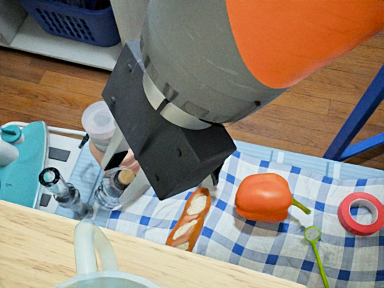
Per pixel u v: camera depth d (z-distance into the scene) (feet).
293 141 5.436
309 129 5.507
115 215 2.054
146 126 1.004
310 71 0.691
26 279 0.757
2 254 0.780
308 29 0.560
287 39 0.583
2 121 5.743
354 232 1.946
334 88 5.782
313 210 2.031
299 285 0.736
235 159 2.168
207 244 1.973
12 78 6.069
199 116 0.822
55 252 0.777
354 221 1.932
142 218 2.043
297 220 2.011
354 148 4.862
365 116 3.781
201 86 0.722
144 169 1.063
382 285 1.867
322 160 2.154
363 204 2.021
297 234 1.980
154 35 0.735
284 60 0.629
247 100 0.746
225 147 0.949
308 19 0.542
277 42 0.591
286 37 0.579
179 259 0.762
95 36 5.762
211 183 2.112
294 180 2.102
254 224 2.009
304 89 5.795
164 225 2.024
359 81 5.816
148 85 0.894
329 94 5.741
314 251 1.920
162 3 0.695
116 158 1.285
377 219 1.933
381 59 5.967
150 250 0.771
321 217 2.014
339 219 1.991
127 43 0.976
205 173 1.029
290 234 1.982
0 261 0.774
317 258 1.900
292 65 0.645
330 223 1.998
